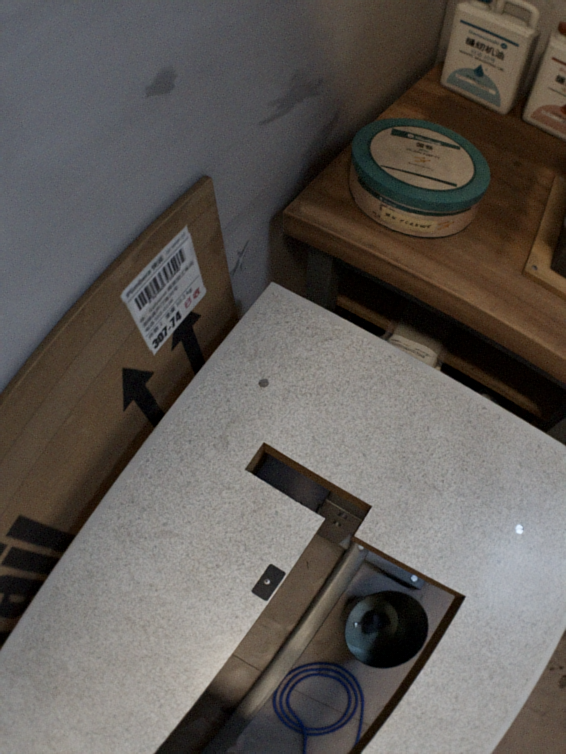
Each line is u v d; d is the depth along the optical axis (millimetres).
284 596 1141
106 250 383
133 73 286
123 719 388
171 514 498
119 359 467
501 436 539
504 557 475
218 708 996
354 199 612
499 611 448
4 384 343
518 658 420
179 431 540
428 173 551
